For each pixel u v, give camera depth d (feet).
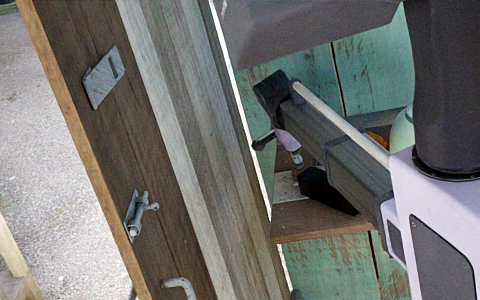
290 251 7.280
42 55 2.995
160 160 4.105
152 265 3.709
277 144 6.382
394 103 6.379
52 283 10.254
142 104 3.961
